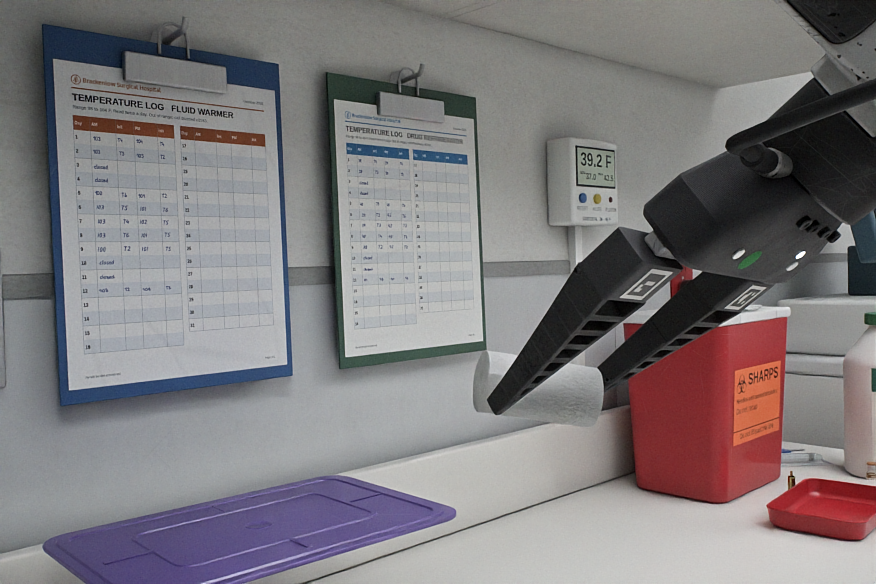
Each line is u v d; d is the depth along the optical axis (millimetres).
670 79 1401
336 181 900
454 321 1018
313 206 904
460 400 1057
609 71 1281
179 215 775
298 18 890
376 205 937
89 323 716
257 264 831
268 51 865
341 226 903
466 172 1038
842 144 315
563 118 1203
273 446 868
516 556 920
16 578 668
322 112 912
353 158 916
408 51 998
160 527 665
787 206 320
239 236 817
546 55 1176
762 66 1349
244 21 846
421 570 886
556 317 354
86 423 736
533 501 1108
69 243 706
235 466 838
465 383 1063
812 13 286
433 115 989
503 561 906
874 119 305
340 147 904
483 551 939
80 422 733
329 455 917
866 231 1501
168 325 765
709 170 326
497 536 990
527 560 907
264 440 861
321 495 748
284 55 878
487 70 1093
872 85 261
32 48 706
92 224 720
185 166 780
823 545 928
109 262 729
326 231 915
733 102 1552
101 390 722
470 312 1037
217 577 552
